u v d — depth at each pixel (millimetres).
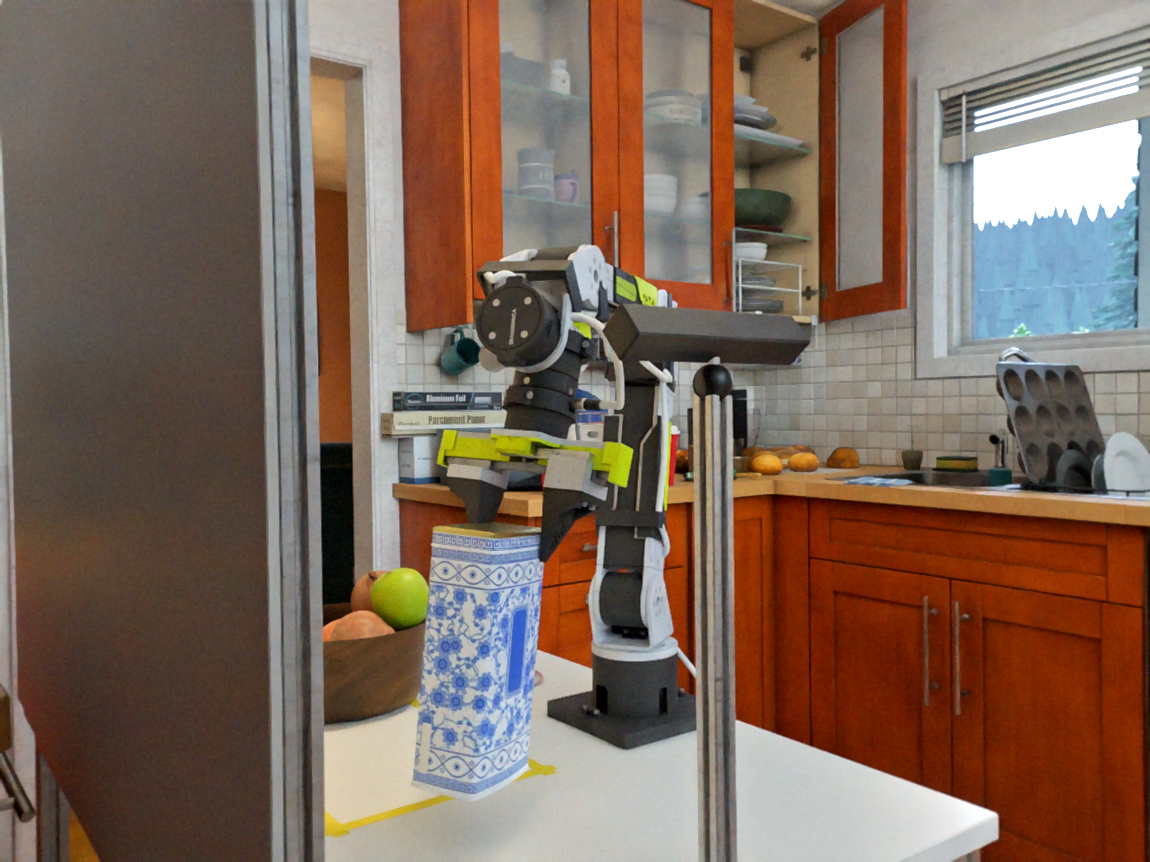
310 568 455
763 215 3124
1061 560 2007
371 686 1052
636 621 1011
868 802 833
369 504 2603
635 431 1051
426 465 2565
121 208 662
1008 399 2179
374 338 2575
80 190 776
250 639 465
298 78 449
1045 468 2194
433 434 2597
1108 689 1936
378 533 2589
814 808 821
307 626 456
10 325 1144
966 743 2180
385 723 1054
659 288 2764
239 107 457
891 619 2333
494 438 823
